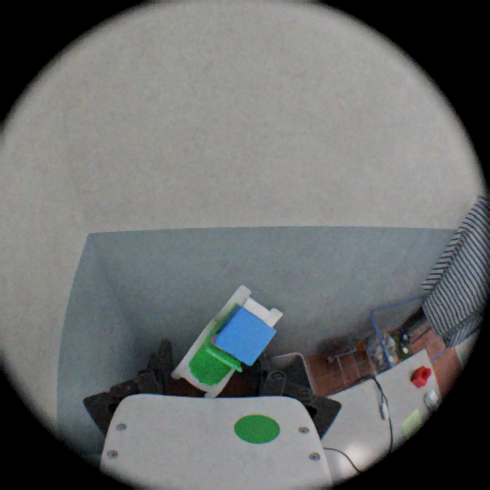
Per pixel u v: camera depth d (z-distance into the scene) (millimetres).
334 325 1146
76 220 409
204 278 662
